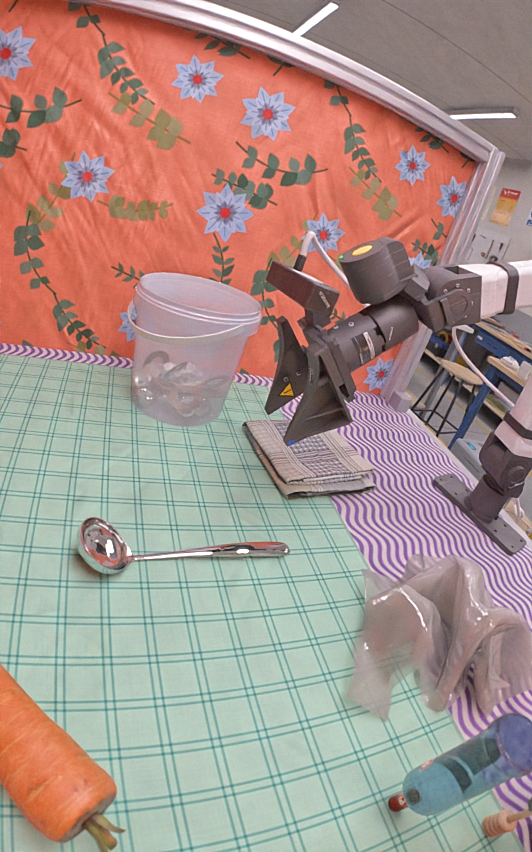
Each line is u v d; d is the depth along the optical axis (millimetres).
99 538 397
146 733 260
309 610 413
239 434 671
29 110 492
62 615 321
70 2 414
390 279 418
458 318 435
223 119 592
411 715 328
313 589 440
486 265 453
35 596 326
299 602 419
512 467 583
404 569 509
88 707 262
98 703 267
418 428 922
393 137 678
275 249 750
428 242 826
